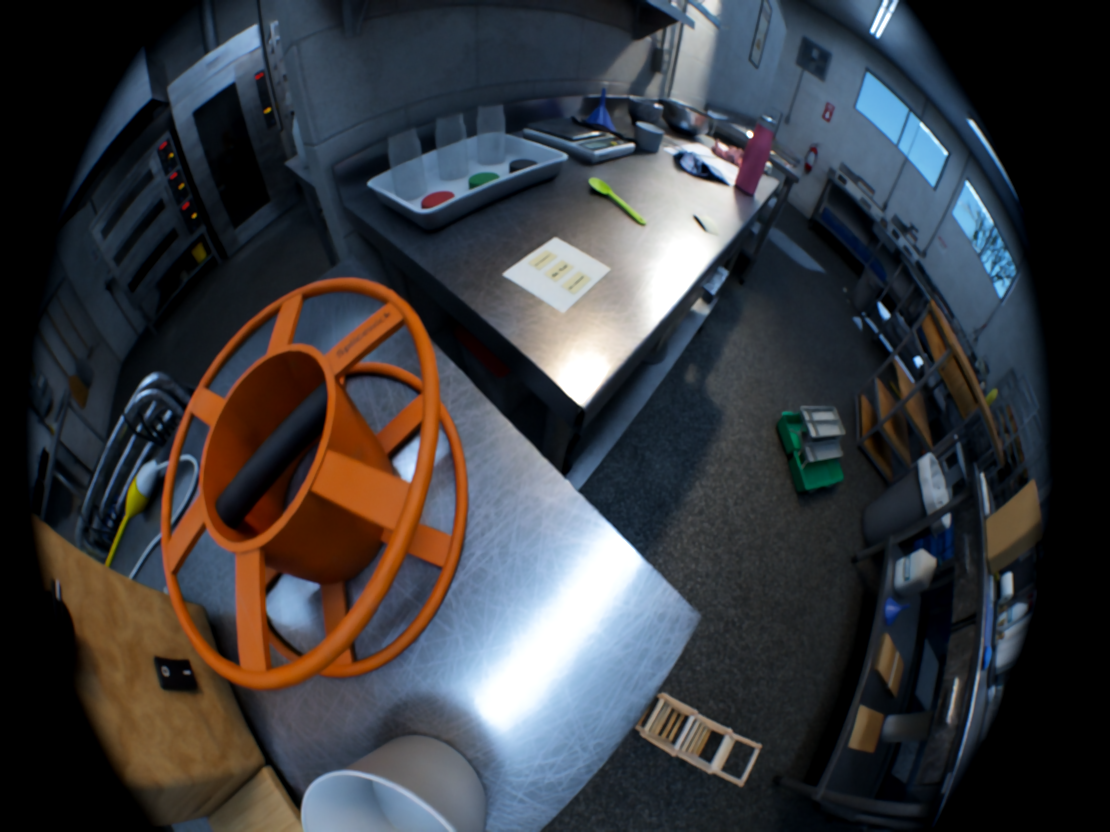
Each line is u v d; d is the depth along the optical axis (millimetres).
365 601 111
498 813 137
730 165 778
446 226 411
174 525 186
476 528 232
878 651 576
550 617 206
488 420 274
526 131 607
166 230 1167
